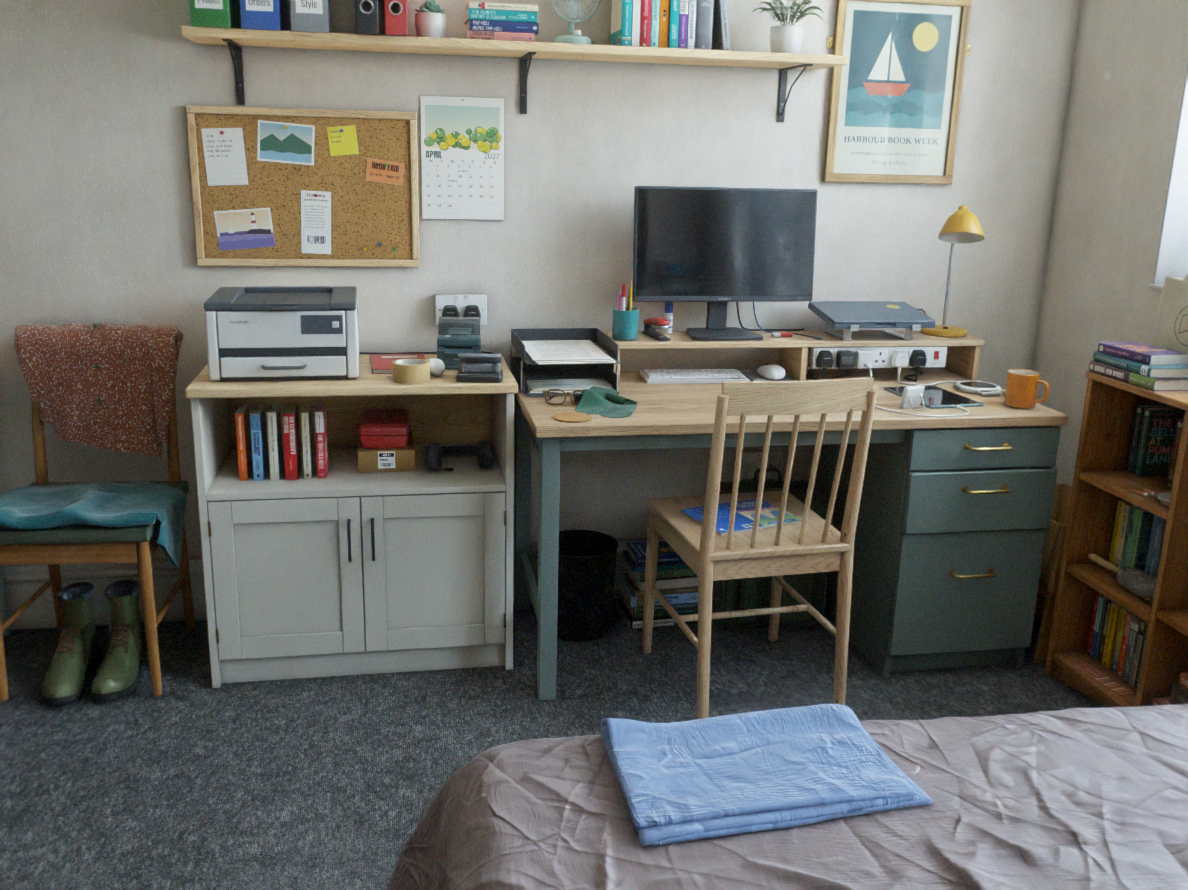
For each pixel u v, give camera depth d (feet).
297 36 8.593
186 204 9.453
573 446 8.525
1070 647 9.612
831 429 8.738
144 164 9.307
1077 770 4.544
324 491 8.821
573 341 10.141
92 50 9.005
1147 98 9.581
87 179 9.255
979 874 3.807
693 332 10.100
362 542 8.997
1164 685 8.465
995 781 4.450
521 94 9.711
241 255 9.612
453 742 8.355
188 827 7.233
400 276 9.955
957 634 9.514
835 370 10.791
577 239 10.167
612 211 10.159
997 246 10.975
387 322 10.043
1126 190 9.884
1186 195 9.387
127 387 9.276
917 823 4.150
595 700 9.053
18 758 7.988
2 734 8.304
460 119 9.674
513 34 9.048
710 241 9.903
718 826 4.025
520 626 10.429
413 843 4.617
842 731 4.710
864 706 9.068
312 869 6.845
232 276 9.682
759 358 10.817
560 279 10.237
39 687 9.031
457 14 9.455
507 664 9.534
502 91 9.693
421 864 4.555
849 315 10.128
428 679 9.338
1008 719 4.954
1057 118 10.733
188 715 8.649
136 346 9.219
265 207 9.543
